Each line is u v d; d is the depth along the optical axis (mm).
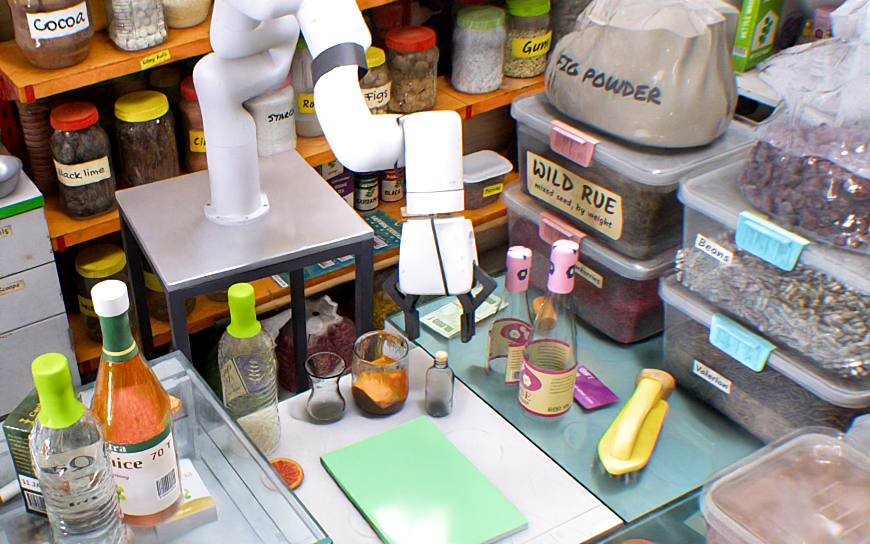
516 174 3042
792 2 2563
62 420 926
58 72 2107
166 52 2165
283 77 1764
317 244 1782
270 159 2071
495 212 2876
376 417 1431
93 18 2267
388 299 2926
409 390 1471
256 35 1636
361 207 2936
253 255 1773
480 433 1383
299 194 1937
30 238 2225
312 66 1371
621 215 1399
